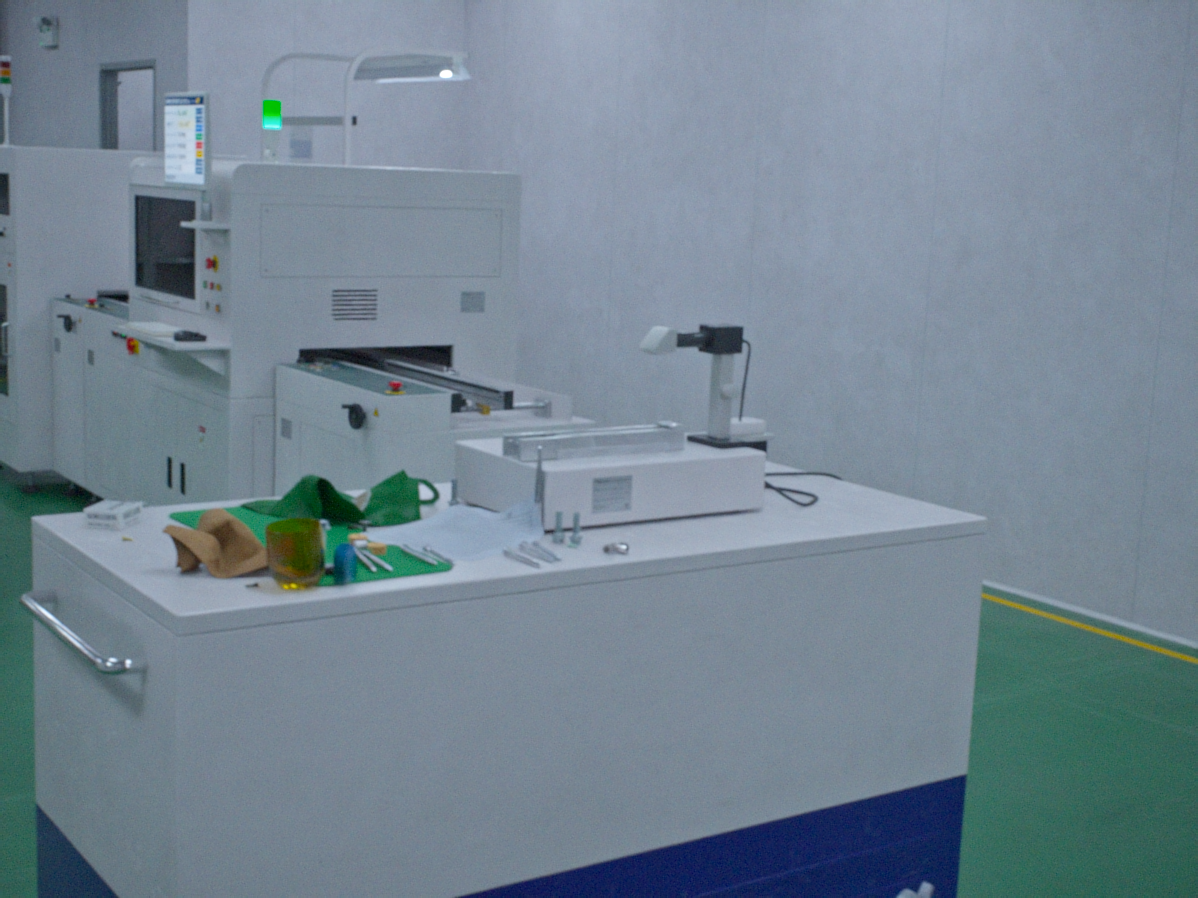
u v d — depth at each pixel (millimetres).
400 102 9730
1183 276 5870
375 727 2327
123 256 7743
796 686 2773
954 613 2964
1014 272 6505
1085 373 6249
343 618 2272
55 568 2570
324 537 2465
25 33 11438
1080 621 6193
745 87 7782
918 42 6856
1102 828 4193
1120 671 5570
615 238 8721
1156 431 6001
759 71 7693
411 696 2353
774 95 7616
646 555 2573
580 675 2516
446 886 2438
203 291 5628
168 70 9234
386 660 2320
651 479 2787
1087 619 6226
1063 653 5757
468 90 9882
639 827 2629
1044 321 6396
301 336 5592
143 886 2309
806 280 7508
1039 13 6330
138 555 2439
